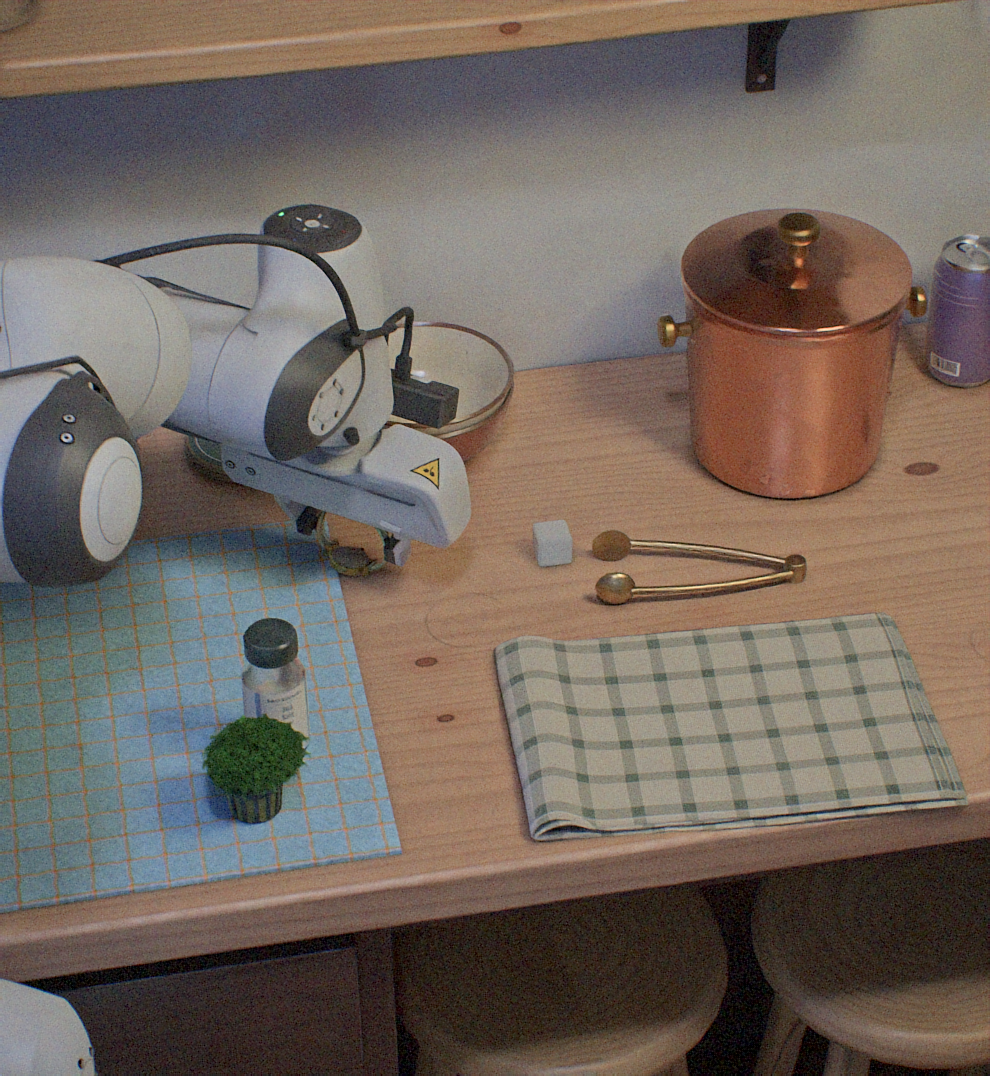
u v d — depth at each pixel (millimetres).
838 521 2098
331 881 1787
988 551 2065
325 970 1846
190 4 1870
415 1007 2088
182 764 1877
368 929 1808
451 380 2203
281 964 1834
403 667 1964
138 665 1964
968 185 2252
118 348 1511
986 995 2089
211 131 2082
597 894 1830
